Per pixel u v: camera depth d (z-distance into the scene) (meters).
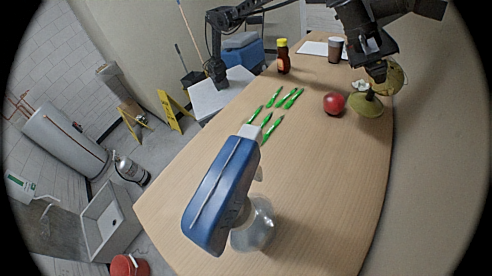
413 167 0.194
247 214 0.112
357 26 0.183
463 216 0.061
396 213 0.190
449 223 0.075
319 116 0.427
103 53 1.629
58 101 1.498
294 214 0.282
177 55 1.682
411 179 0.187
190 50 1.792
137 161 1.750
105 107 2.246
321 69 0.587
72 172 1.460
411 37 0.299
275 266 0.227
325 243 0.232
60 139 1.174
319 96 0.482
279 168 0.355
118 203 1.092
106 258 0.864
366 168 0.298
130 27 1.112
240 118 0.494
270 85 0.578
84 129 2.015
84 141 1.519
